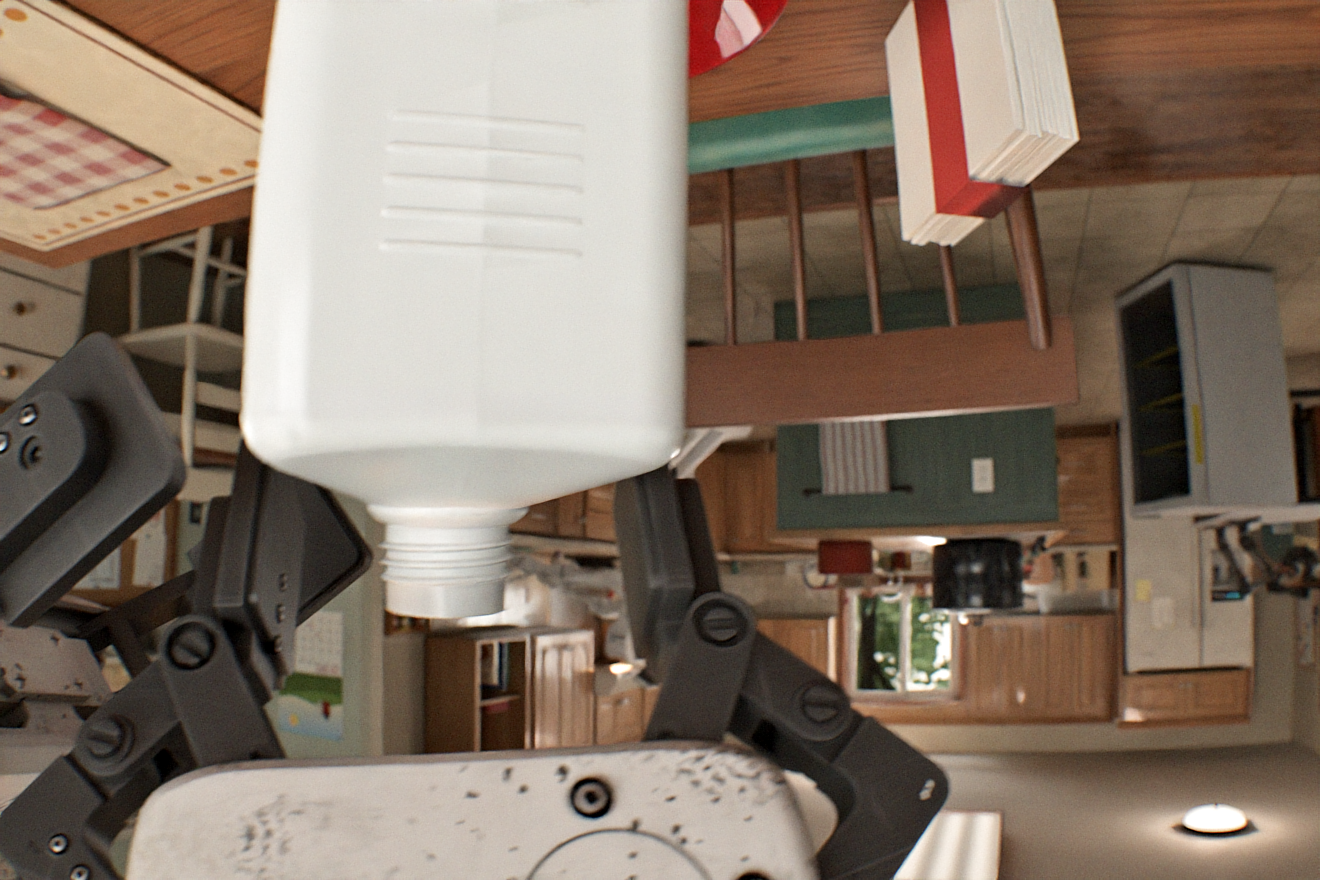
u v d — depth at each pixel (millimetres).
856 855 136
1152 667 5638
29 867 115
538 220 140
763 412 920
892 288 3393
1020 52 349
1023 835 4326
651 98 147
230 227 2772
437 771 124
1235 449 2806
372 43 133
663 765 129
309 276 130
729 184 934
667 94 149
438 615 168
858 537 3321
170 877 107
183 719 129
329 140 131
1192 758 5684
